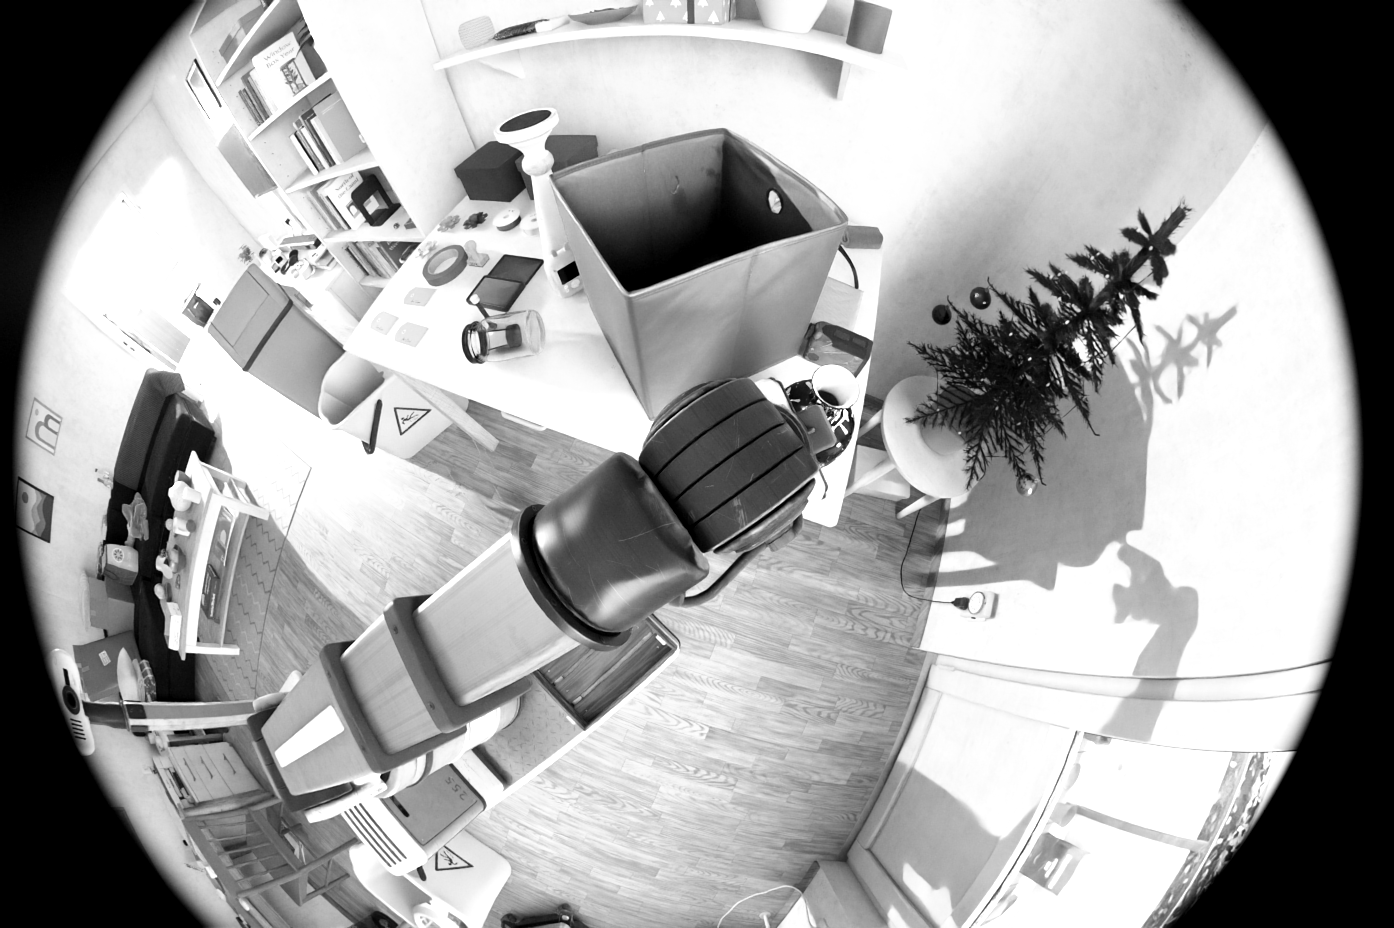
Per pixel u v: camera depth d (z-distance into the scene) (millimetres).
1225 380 196
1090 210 394
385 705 172
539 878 815
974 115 395
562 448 1372
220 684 894
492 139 792
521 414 597
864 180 654
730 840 906
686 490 173
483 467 1351
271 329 897
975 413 657
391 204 946
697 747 1038
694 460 166
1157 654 255
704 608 1192
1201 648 162
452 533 1269
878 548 1242
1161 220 266
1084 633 459
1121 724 292
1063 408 725
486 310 671
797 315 508
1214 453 226
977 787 591
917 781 829
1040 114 305
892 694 1070
